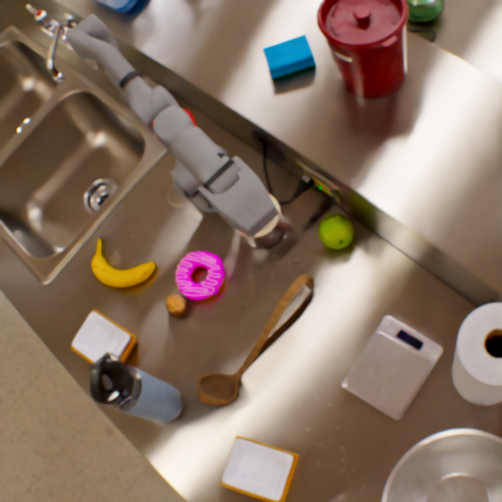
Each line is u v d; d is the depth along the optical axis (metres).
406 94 1.156
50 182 1.725
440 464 1.017
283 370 1.177
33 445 2.255
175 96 1.494
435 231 1.044
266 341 1.207
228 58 1.303
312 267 1.238
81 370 1.290
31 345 2.419
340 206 1.261
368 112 1.163
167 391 1.130
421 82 1.158
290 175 1.327
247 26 1.325
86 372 1.285
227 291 1.268
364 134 1.148
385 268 1.197
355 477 1.068
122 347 1.228
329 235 1.187
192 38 1.354
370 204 1.108
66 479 2.170
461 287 1.103
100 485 2.129
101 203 1.726
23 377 2.376
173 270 1.318
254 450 1.100
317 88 1.214
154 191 1.405
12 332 2.467
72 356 1.308
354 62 1.065
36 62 1.843
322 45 1.251
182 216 1.361
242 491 1.076
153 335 1.275
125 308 1.316
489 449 0.972
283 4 1.323
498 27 1.330
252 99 1.245
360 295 1.191
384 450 1.073
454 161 1.081
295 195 1.218
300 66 1.227
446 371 1.095
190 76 1.312
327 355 1.165
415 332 1.122
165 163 1.426
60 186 1.729
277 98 1.230
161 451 1.179
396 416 1.073
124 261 1.359
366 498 1.049
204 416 1.184
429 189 1.074
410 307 1.156
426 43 1.188
